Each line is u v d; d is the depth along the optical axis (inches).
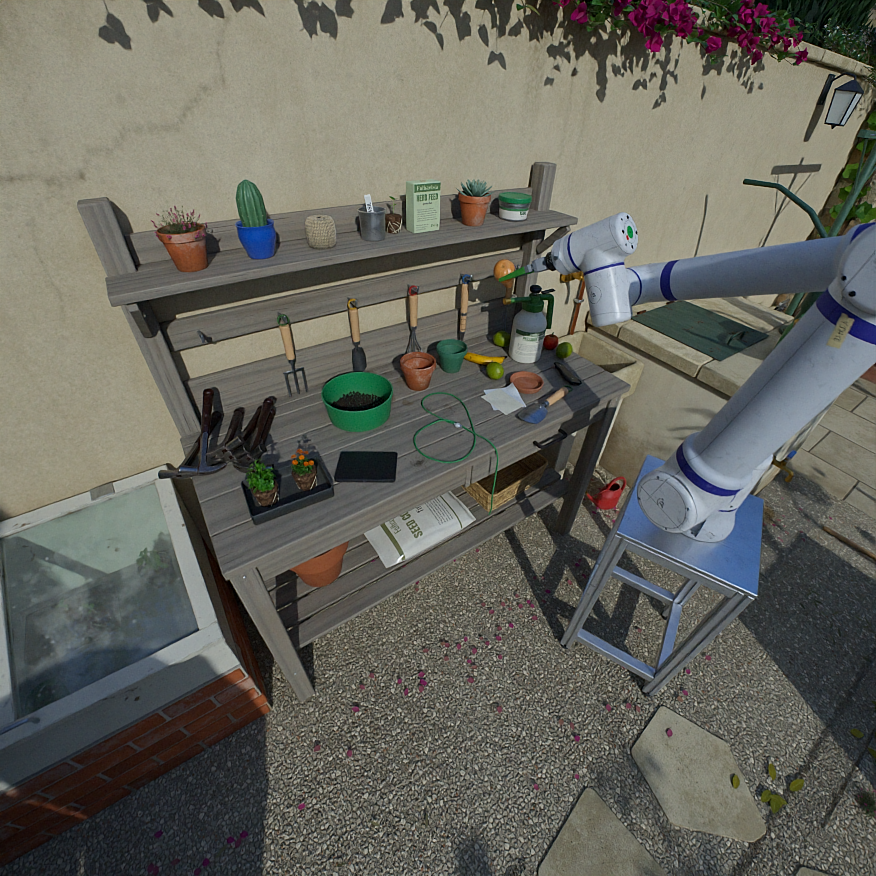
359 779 51.77
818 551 80.60
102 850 44.84
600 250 39.39
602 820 49.09
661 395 77.92
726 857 46.51
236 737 54.53
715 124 74.99
